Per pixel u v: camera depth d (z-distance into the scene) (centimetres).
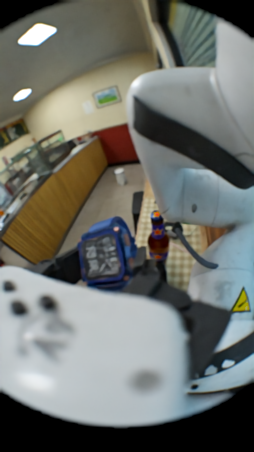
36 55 39.7
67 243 175.4
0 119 149.9
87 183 232.3
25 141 263.9
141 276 6.1
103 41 56.4
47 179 145.0
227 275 7.6
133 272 7.2
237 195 9.9
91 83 165.0
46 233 144.2
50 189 150.9
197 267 11.4
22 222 111.6
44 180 140.4
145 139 6.6
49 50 42.0
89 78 155.8
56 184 160.4
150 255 32.9
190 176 13.0
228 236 11.0
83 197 221.7
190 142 5.4
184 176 13.7
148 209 56.1
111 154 290.0
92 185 249.6
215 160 5.6
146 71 131.0
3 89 63.6
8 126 195.1
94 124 239.0
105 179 277.4
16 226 104.0
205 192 11.9
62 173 169.9
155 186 10.4
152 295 5.1
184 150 6.1
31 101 178.9
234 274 7.3
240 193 9.7
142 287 5.0
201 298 8.0
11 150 227.9
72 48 56.0
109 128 240.2
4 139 196.7
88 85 168.8
